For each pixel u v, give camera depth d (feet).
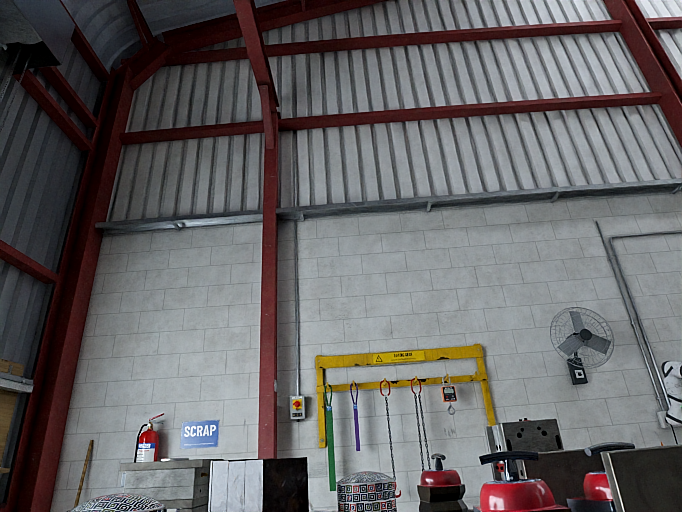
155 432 10.546
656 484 2.386
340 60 16.651
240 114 15.666
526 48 16.483
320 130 15.143
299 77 16.350
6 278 10.705
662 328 11.425
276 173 13.722
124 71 16.422
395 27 17.352
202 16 17.120
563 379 10.992
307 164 14.517
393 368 11.338
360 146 14.897
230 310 12.267
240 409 11.066
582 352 10.652
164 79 16.741
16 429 10.659
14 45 11.377
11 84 11.360
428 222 13.205
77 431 10.999
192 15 16.956
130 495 2.726
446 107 14.820
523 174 13.927
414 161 14.358
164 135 15.019
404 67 16.317
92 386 11.496
